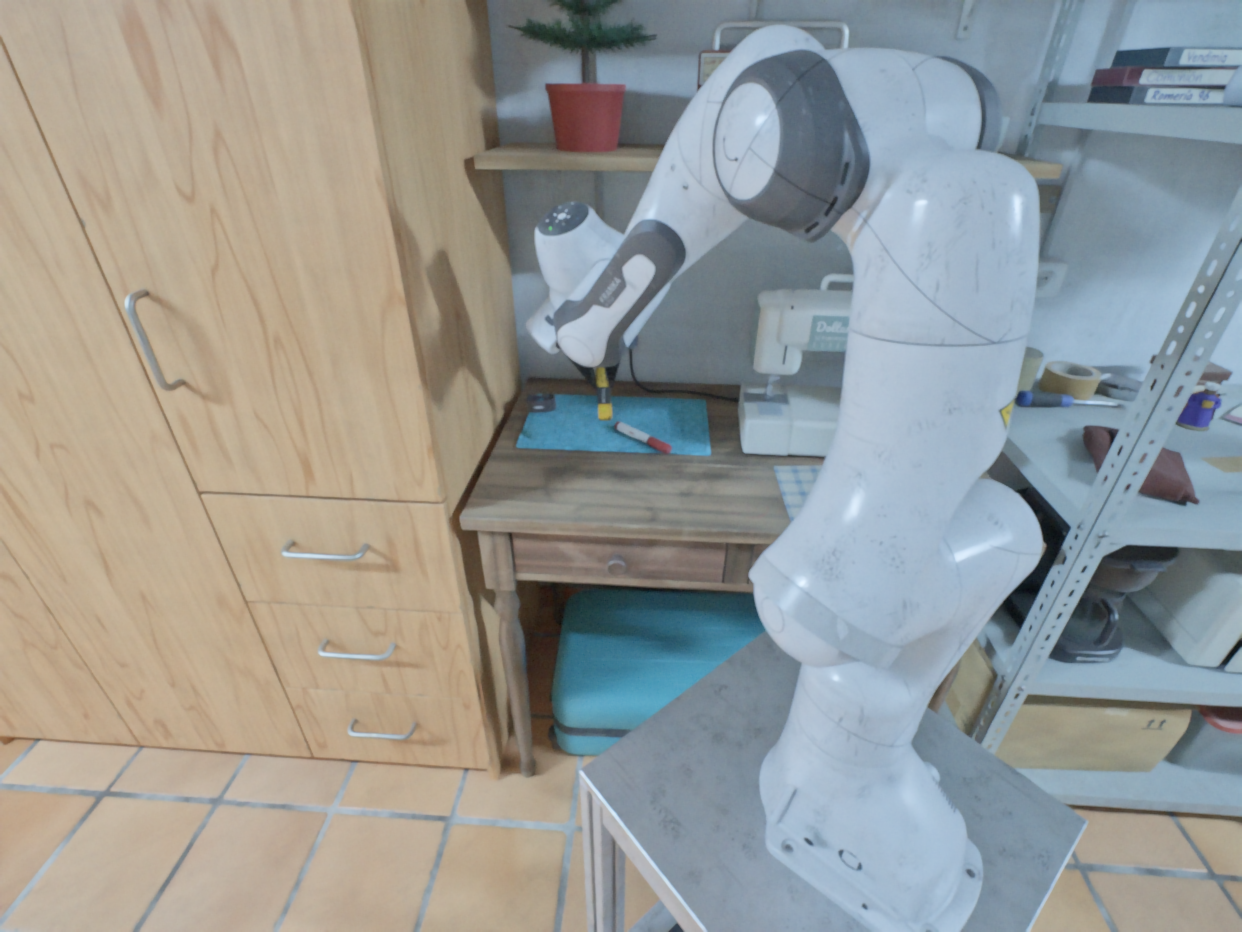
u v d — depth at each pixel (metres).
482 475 1.060
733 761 0.699
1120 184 1.156
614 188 1.220
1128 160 1.135
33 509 1.008
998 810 0.653
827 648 0.420
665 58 1.101
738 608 1.533
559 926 1.134
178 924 1.131
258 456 0.921
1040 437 1.110
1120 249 1.216
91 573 1.079
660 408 1.279
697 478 1.058
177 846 1.247
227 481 0.950
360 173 0.702
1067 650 1.083
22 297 0.811
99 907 1.153
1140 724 1.186
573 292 0.748
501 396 1.263
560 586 1.689
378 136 0.687
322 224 0.735
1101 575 1.012
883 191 0.375
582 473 1.068
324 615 1.095
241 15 0.630
